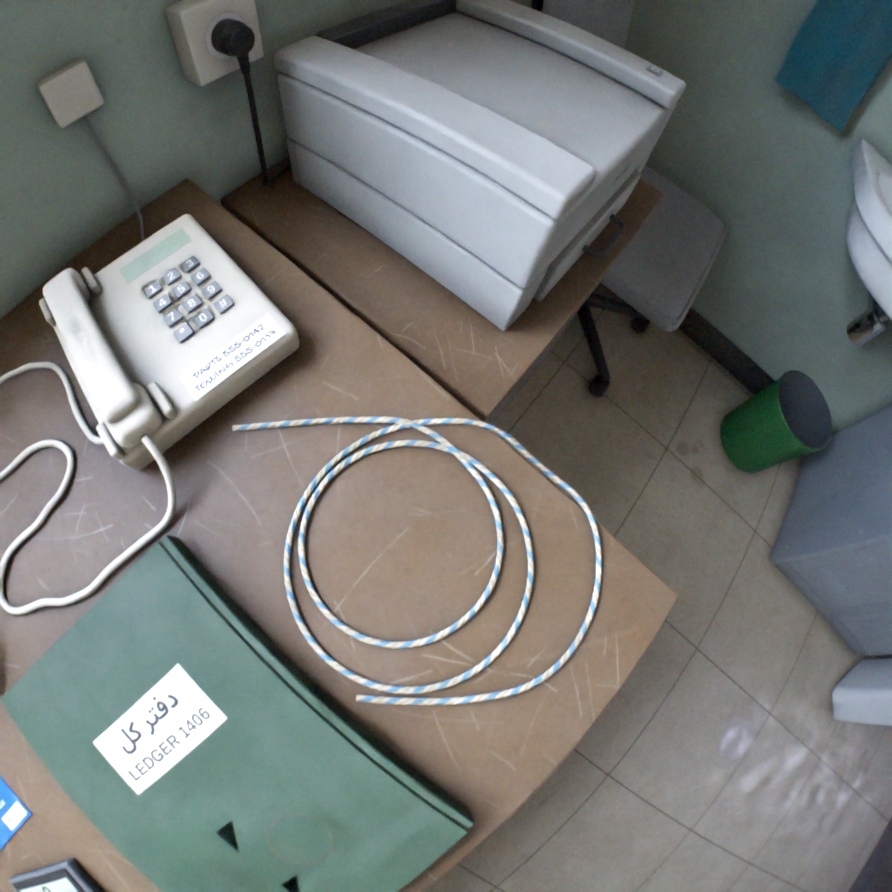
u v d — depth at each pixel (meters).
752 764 0.651
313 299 0.406
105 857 0.184
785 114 0.634
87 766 0.207
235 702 0.238
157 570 0.277
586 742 0.768
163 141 0.436
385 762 0.221
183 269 0.383
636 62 0.407
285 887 0.173
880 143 0.474
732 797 0.614
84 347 0.305
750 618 0.856
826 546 0.721
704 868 0.508
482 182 0.336
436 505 0.321
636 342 1.248
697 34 0.673
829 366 0.876
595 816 0.669
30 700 0.225
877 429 0.746
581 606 0.282
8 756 0.215
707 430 1.111
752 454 0.974
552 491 0.323
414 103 0.341
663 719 0.769
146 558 0.280
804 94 0.528
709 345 1.205
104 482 0.329
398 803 0.206
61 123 0.321
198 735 0.226
